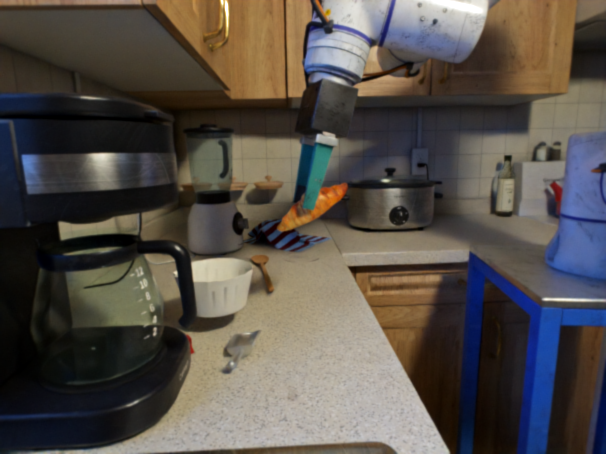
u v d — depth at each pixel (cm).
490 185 172.3
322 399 44.6
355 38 54.9
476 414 125.8
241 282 59.5
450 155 168.9
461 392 108.8
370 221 134.7
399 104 156.5
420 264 115.1
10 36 59.9
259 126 162.7
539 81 133.7
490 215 168.0
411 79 131.5
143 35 61.0
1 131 31.2
